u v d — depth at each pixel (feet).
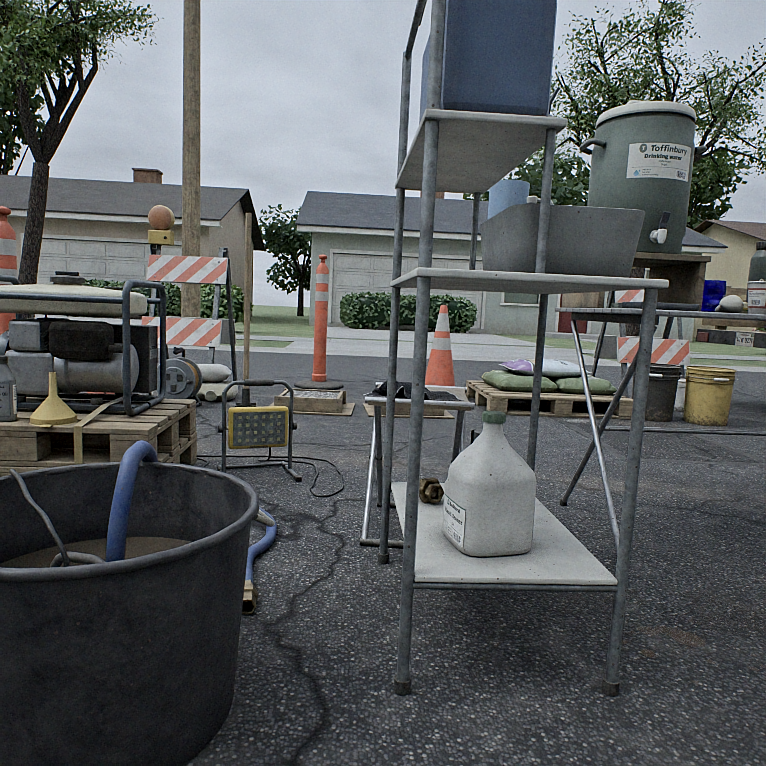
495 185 5.021
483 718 3.281
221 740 3.029
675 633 4.263
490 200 5.090
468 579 3.381
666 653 4.002
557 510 6.827
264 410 7.546
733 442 11.164
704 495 7.678
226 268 14.706
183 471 3.805
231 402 13.034
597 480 8.153
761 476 8.766
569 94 32.445
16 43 23.943
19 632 2.355
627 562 3.424
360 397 14.581
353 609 4.394
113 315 6.681
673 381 12.957
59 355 6.577
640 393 3.299
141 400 7.531
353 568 5.080
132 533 3.839
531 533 3.742
